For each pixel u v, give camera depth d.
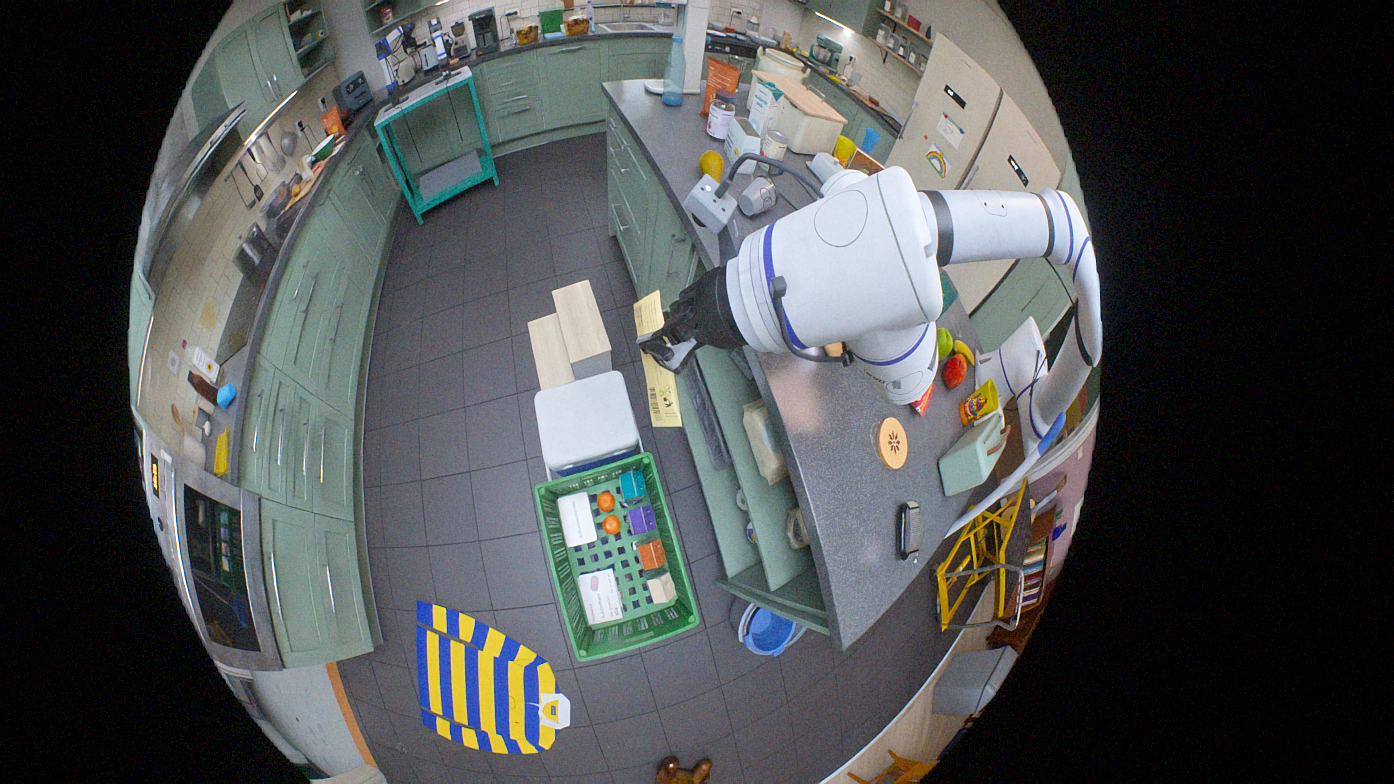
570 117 2.335
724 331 0.273
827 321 0.179
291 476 0.690
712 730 0.738
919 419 0.465
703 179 0.229
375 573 1.024
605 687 0.882
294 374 0.834
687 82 1.048
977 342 0.553
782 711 0.731
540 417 1.084
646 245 1.186
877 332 0.161
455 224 2.057
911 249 0.112
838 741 0.516
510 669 0.896
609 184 1.597
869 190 0.135
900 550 0.339
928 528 0.354
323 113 1.361
